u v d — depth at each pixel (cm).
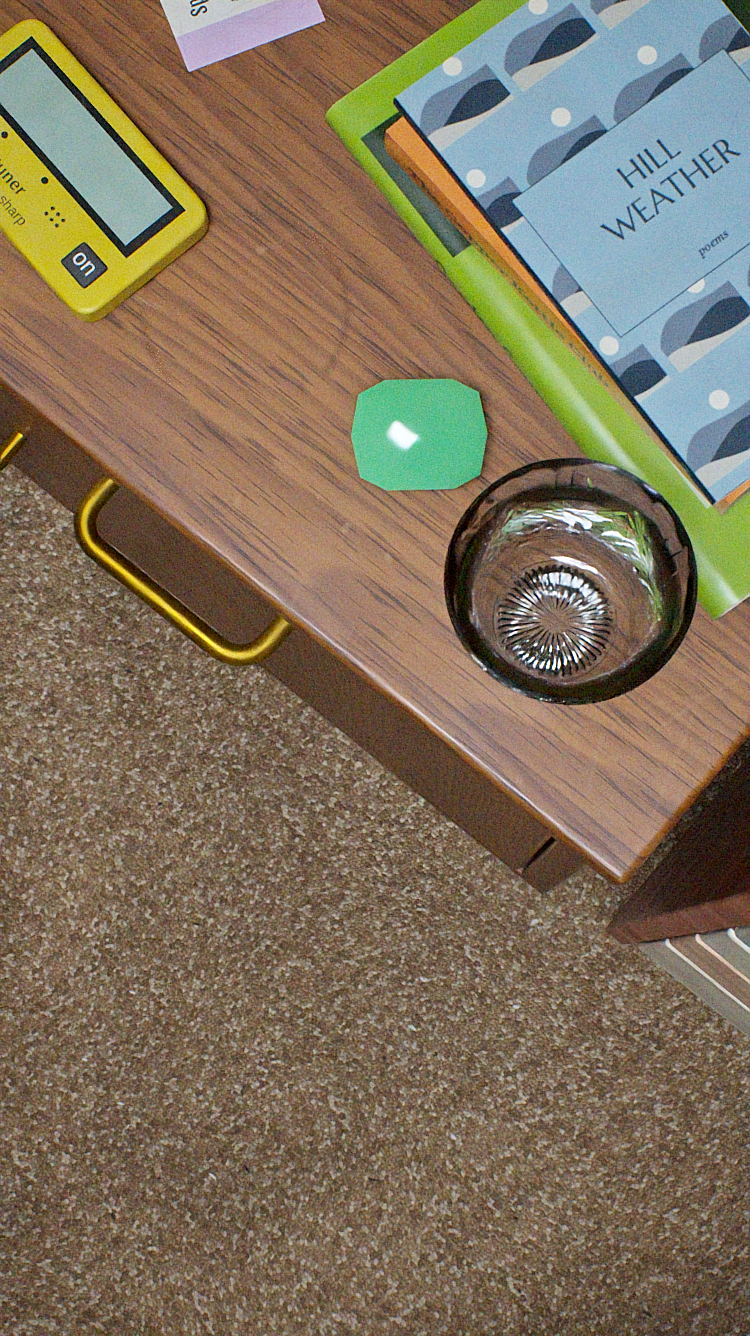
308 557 93.6
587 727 92.7
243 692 165.6
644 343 88.9
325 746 165.1
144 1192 162.0
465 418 91.7
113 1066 163.0
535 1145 161.9
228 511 93.8
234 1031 163.1
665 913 124.2
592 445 92.1
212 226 95.1
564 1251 161.1
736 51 90.1
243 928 163.8
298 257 94.9
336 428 94.1
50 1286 161.4
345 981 163.3
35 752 165.3
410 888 163.9
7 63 94.2
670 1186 161.5
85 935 163.9
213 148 95.4
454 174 89.8
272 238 95.0
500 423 94.0
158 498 93.9
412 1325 160.8
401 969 163.3
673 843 164.0
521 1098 162.3
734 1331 160.4
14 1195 162.1
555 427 94.0
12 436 126.5
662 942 140.7
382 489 93.8
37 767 165.2
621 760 92.5
